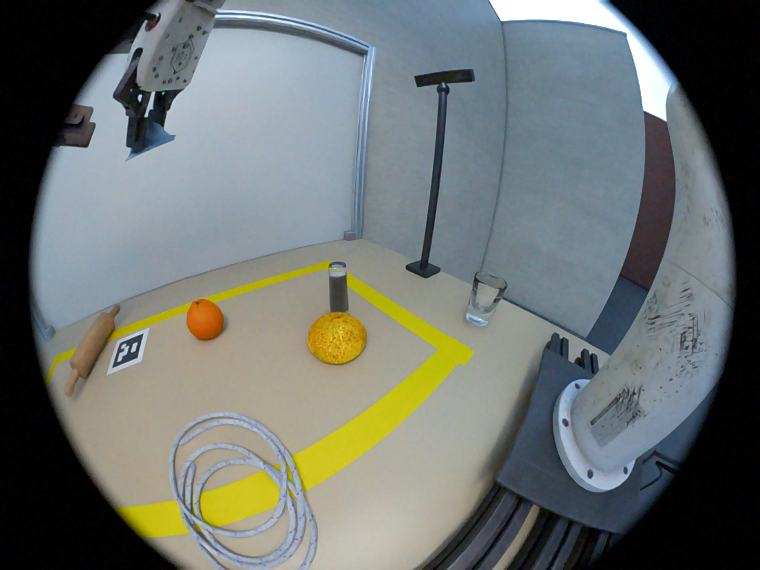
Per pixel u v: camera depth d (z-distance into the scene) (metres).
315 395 0.164
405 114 0.645
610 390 0.059
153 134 0.083
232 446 0.092
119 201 0.137
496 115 1.234
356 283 0.372
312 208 0.512
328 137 0.447
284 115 0.341
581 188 1.120
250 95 0.259
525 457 0.078
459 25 0.515
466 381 0.188
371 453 0.119
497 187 1.761
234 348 0.195
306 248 0.531
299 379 0.178
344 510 0.072
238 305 0.272
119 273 0.174
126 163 0.119
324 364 0.201
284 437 0.119
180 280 0.312
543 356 0.169
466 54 0.681
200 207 0.302
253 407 0.137
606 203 0.954
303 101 0.350
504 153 1.601
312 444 0.119
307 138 0.411
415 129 0.717
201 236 0.326
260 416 0.131
